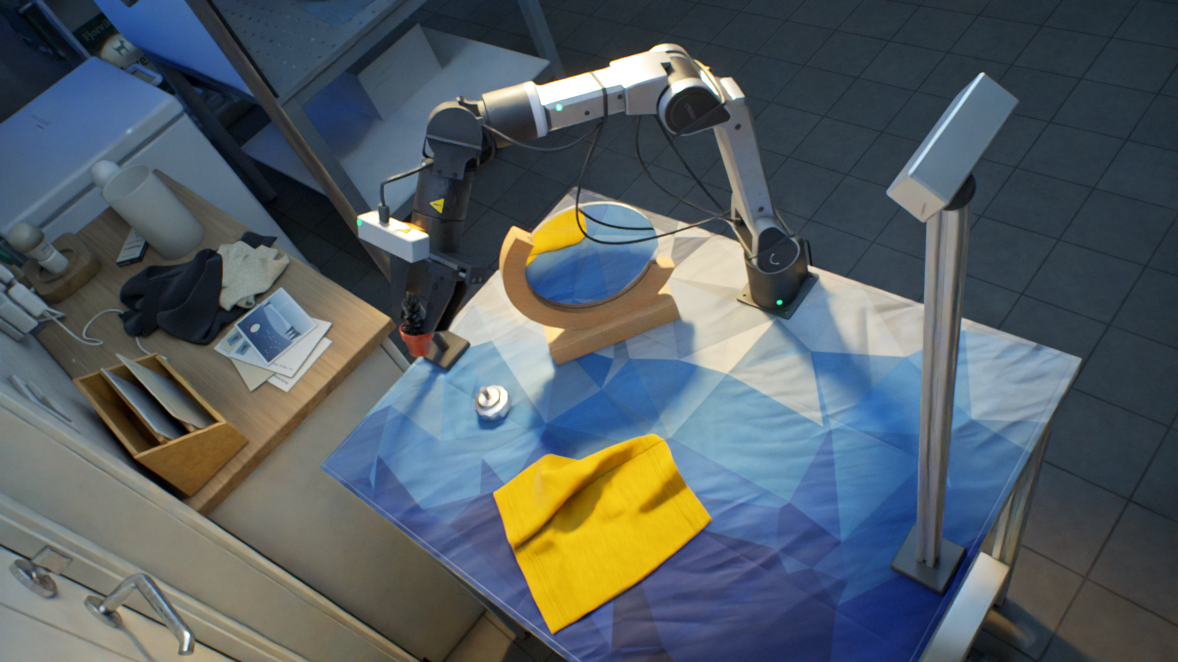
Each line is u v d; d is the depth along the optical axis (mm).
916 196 458
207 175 2280
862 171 2444
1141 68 2369
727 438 1107
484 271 900
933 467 749
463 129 858
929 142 461
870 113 2578
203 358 1457
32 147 2193
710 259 1303
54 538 976
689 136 2761
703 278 1284
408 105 2933
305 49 2297
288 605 1346
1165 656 1520
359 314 1407
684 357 1206
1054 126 2335
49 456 968
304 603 1371
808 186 2471
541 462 1152
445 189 884
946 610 909
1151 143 2205
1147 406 1798
